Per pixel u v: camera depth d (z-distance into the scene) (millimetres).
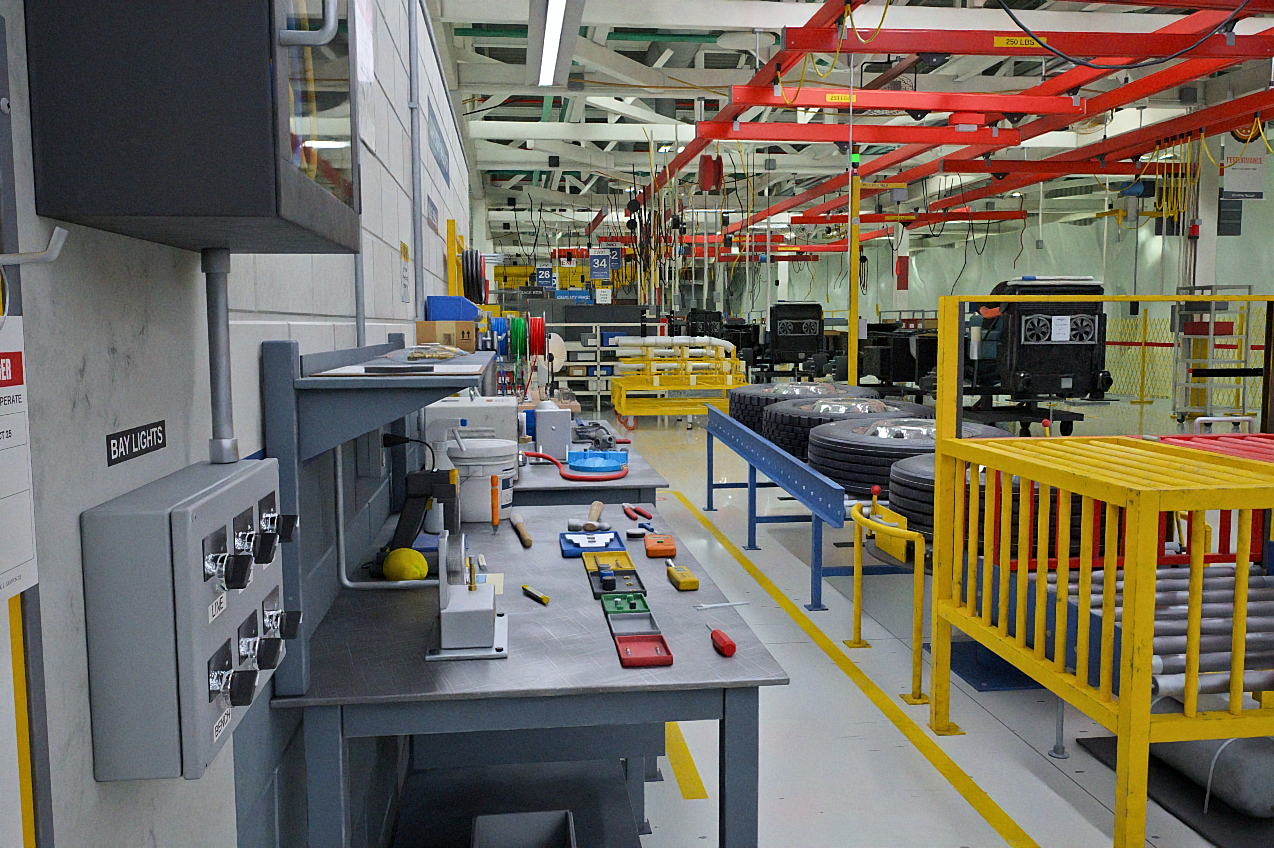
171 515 769
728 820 1556
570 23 6442
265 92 711
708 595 1968
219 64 706
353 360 1896
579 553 2295
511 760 2462
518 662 1581
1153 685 2585
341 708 1481
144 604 773
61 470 735
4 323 564
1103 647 2648
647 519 2740
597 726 2479
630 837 2527
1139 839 2548
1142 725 2521
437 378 1417
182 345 1010
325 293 1910
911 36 8411
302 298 1699
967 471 4165
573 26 6465
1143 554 2480
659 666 1560
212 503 830
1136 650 2501
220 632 846
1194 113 13223
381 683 1491
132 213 708
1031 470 2976
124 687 777
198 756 787
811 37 8351
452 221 5246
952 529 3635
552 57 7174
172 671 780
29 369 689
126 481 858
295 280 1646
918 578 3969
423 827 2582
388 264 2902
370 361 2100
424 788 2800
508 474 2729
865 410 6397
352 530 2182
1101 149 15283
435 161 4823
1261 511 3778
